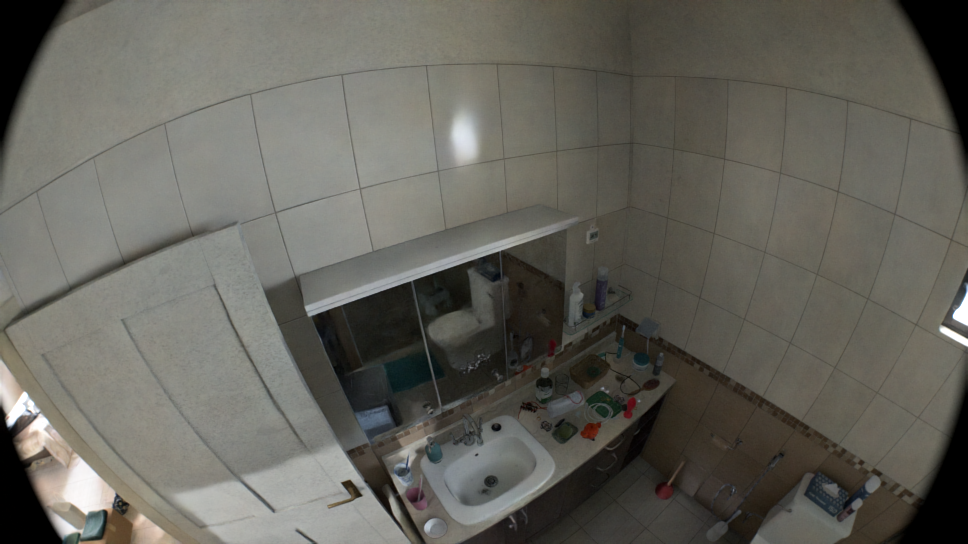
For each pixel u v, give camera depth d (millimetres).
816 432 900
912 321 490
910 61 289
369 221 965
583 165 1346
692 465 1637
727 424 1378
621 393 1633
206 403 727
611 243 1643
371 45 772
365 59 781
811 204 827
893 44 316
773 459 1107
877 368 634
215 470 785
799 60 662
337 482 1062
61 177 373
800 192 855
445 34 863
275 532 1006
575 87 1177
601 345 1931
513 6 925
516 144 1137
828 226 783
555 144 1228
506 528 1269
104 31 316
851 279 729
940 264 370
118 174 499
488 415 1588
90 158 424
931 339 411
